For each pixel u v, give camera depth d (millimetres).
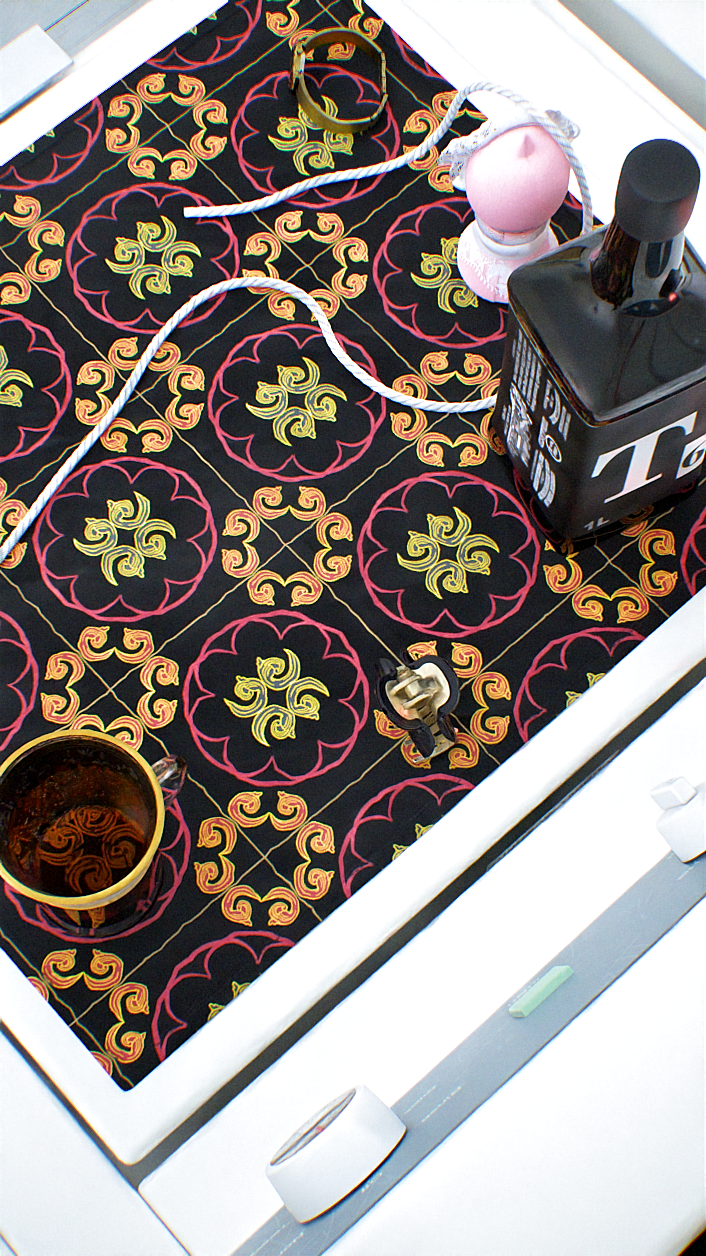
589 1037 841
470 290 1149
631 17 1240
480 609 1081
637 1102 832
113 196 1171
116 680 1067
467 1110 849
